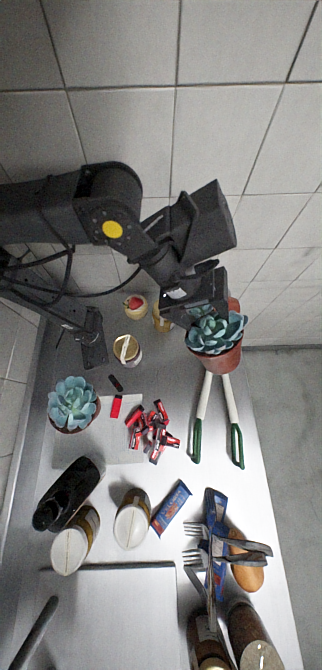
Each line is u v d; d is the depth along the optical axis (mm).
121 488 493
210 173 378
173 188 401
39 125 308
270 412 1351
